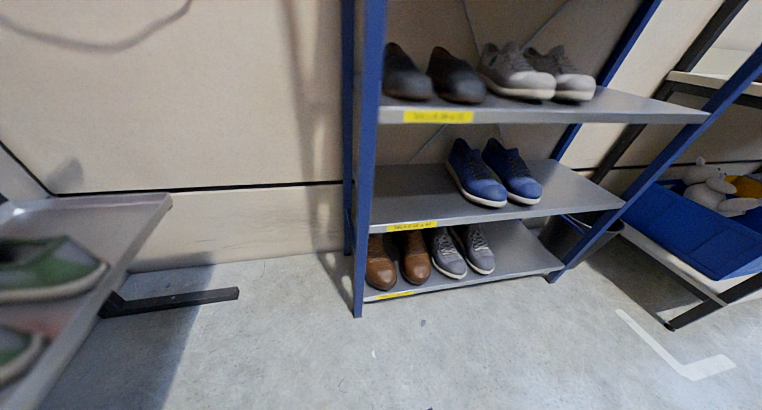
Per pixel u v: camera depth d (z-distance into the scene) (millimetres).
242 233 993
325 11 598
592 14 737
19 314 376
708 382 851
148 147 709
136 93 621
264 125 739
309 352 827
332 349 840
